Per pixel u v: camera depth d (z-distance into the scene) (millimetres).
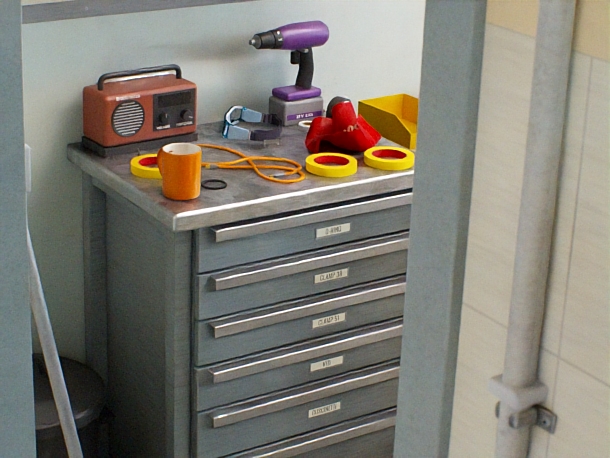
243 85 3307
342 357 3087
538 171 858
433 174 965
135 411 3169
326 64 3425
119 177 2887
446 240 965
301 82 3283
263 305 2917
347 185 2911
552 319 903
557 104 844
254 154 3064
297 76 3293
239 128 3133
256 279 2850
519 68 891
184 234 2772
